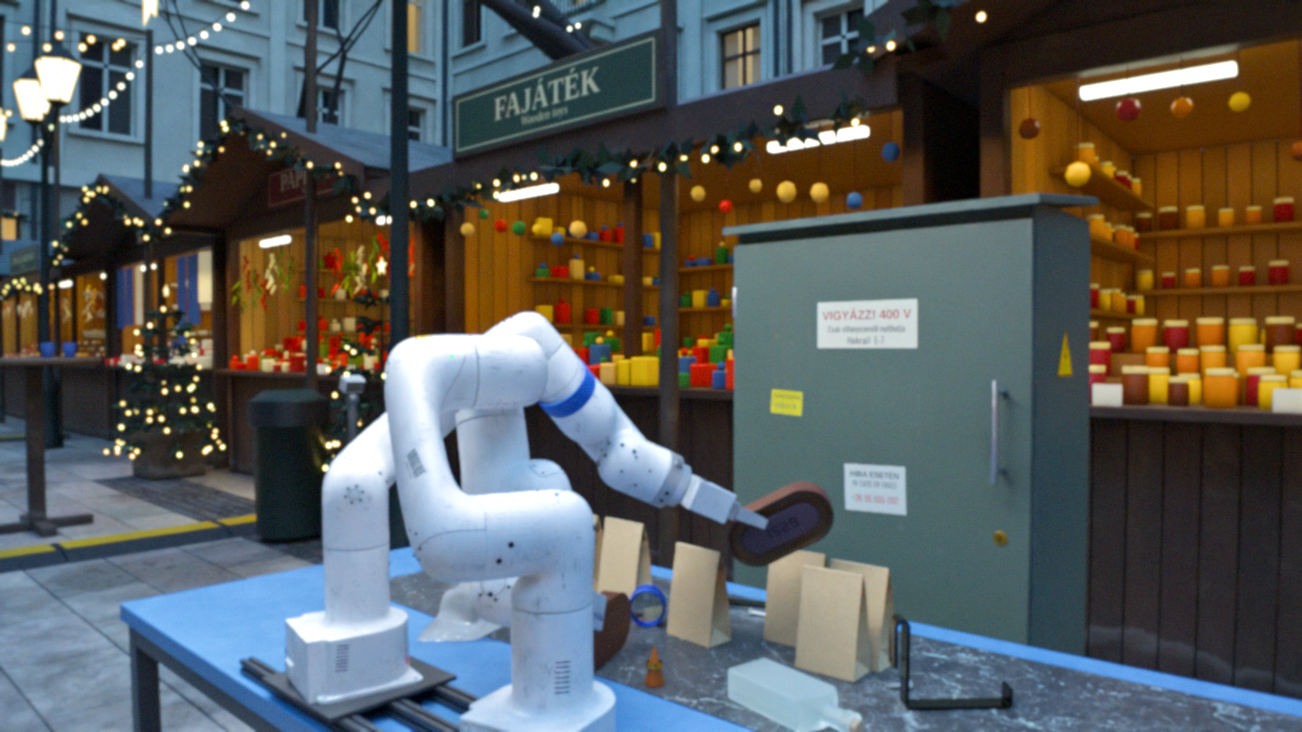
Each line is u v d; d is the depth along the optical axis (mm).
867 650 1159
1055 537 1471
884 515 1541
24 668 2964
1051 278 1431
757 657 1221
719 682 1129
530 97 4055
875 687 1107
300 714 1024
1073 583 1565
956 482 1451
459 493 783
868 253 1553
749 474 1737
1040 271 1385
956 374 1448
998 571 1404
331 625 1042
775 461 1695
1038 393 1384
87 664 3023
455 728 949
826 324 1613
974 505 1430
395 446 820
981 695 1075
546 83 3978
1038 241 1376
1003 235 1390
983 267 1413
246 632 1321
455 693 1046
